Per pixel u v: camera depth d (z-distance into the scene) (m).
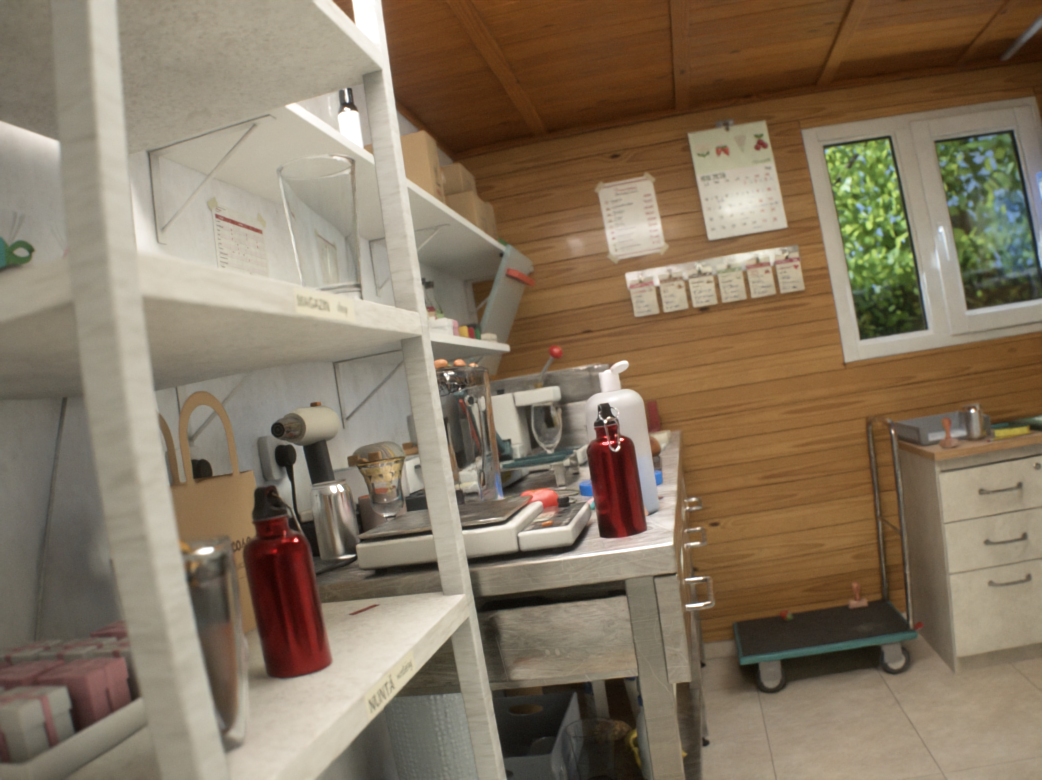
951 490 2.481
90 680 0.614
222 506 0.959
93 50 0.440
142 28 0.775
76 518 0.979
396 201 1.013
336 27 0.870
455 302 3.023
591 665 1.076
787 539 3.124
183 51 0.846
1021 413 2.933
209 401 0.966
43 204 0.990
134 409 0.446
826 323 3.066
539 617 1.086
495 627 1.098
